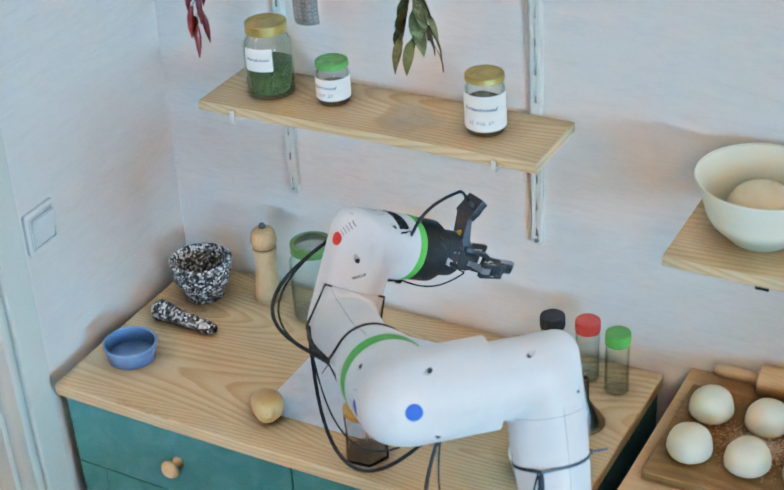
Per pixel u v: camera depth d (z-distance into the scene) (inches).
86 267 109.00
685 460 91.92
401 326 109.93
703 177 89.69
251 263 117.63
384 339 79.06
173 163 116.20
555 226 102.50
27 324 103.40
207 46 109.26
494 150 94.24
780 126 90.92
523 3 95.37
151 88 111.62
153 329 111.21
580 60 95.42
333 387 103.93
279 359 107.16
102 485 109.89
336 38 103.54
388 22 100.90
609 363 104.61
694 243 89.56
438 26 99.21
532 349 76.56
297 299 113.72
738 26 89.08
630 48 93.31
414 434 75.06
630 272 101.38
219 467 102.36
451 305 110.16
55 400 108.72
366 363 76.88
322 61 99.94
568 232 102.23
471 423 75.60
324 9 102.84
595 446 96.91
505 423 99.53
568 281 104.18
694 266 87.85
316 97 102.15
